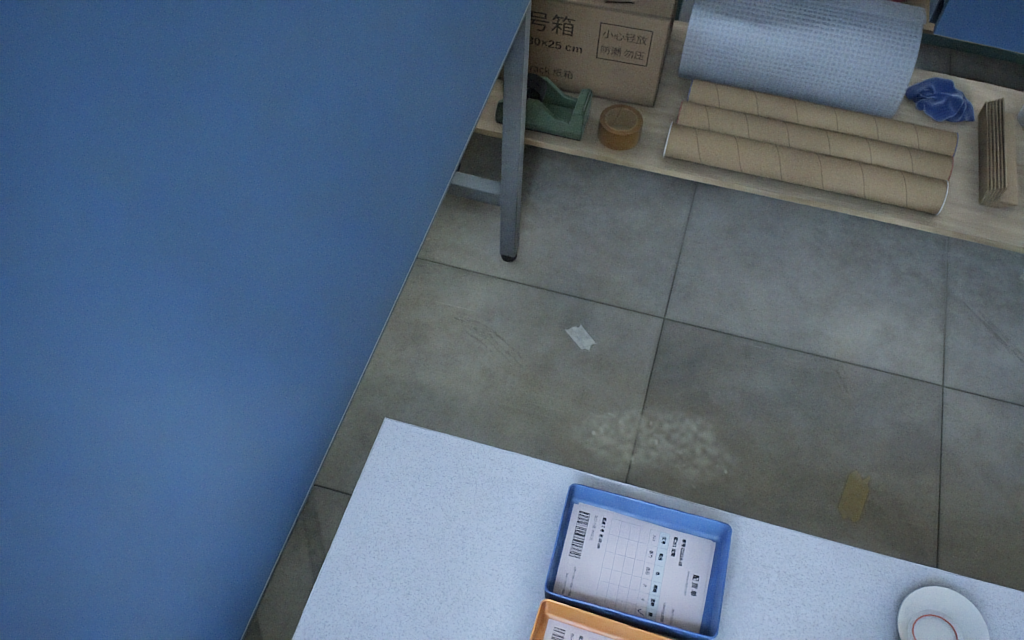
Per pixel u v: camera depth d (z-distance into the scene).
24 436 0.521
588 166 2.356
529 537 0.989
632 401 1.966
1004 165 2.069
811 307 2.114
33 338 0.508
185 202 0.629
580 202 2.286
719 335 2.067
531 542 0.986
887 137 2.118
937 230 2.049
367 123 0.933
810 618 0.946
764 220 2.261
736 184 2.109
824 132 2.100
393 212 1.091
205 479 0.770
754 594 0.959
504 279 2.147
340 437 1.905
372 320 1.115
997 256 2.209
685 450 1.903
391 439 1.052
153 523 0.699
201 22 0.594
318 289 0.913
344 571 0.965
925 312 2.112
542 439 1.910
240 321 0.759
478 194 2.019
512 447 1.899
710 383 1.995
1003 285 2.160
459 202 2.279
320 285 0.915
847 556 0.984
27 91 0.456
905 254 2.207
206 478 0.771
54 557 0.580
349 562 0.971
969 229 2.043
